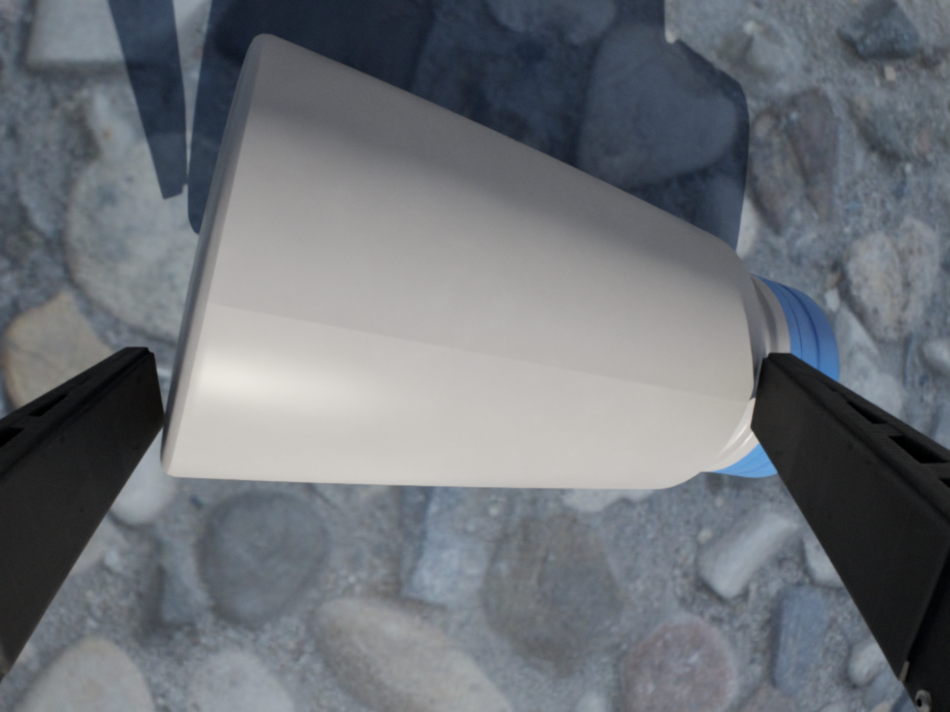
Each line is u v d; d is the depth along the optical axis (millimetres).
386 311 81
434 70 140
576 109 146
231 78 133
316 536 147
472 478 103
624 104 148
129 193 132
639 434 103
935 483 69
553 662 160
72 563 83
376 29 137
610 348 95
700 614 166
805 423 94
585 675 162
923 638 66
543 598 157
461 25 140
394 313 81
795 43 153
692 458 112
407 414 87
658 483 118
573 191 99
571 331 92
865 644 177
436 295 83
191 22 130
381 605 151
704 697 169
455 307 84
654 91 148
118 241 133
